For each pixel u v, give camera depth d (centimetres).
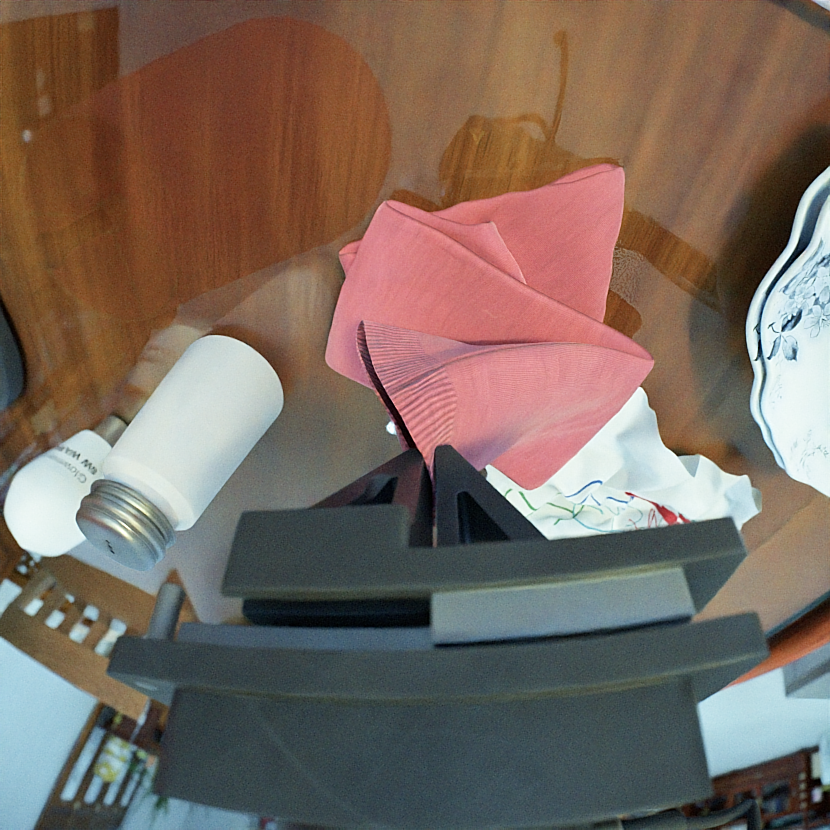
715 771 366.9
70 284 23.4
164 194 18.5
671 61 11.1
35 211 20.5
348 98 14.5
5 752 189.0
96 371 28.0
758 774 320.2
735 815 6.7
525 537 10.1
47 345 27.7
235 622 53.0
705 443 20.2
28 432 36.8
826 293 12.5
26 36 13.7
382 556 7.5
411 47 12.9
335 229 18.1
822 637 29.3
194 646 6.8
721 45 10.1
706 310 16.2
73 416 32.5
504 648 6.2
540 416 15.5
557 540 7.2
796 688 40.9
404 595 7.3
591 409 16.6
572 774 5.0
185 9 12.9
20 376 29.1
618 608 6.5
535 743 5.4
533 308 16.0
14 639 81.3
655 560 6.6
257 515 8.5
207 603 51.2
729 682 6.3
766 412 15.2
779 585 25.5
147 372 26.7
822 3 7.2
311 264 19.4
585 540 7.1
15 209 20.6
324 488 29.6
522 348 14.0
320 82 14.3
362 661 6.3
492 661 6.0
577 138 13.7
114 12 13.0
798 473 16.1
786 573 24.6
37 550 22.8
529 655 6.0
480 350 14.1
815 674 38.6
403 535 7.8
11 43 14.0
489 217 15.4
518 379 13.9
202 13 13.0
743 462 20.2
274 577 7.5
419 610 7.8
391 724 5.9
